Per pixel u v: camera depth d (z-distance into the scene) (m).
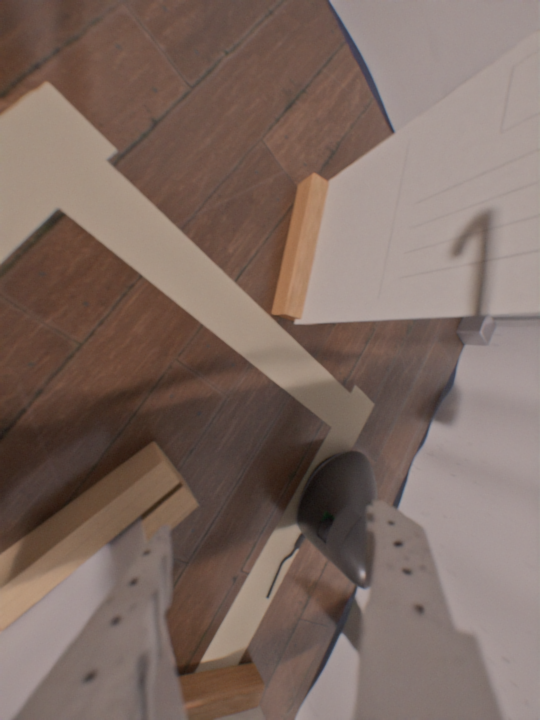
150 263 0.163
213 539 0.198
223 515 0.201
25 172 0.132
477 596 0.229
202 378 0.185
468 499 0.267
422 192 0.131
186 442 0.182
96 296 0.151
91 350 0.152
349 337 0.251
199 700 0.183
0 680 0.101
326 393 0.242
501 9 0.177
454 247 0.113
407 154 0.144
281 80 0.197
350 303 0.159
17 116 0.129
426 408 0.325
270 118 0.195
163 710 0.073
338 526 0.192
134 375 0.163
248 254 0.194
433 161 0.130
